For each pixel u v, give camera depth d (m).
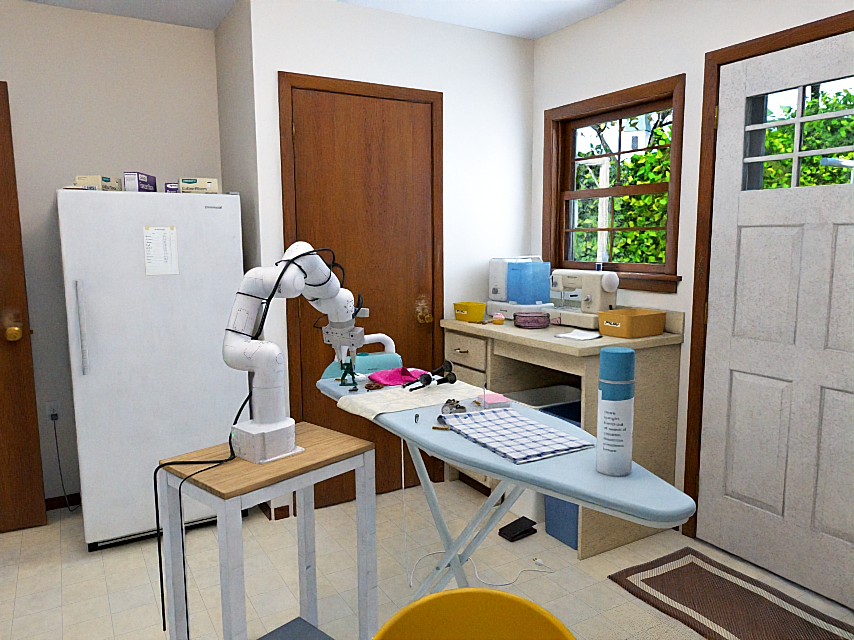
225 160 3.321
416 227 3.264
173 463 1.511
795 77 2.312
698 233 2.685
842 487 2.274
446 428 1.466
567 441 1.360
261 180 2.836
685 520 1.059
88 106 3.077
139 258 2.636
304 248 1.634
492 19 3.180
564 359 2.636
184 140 3.312
